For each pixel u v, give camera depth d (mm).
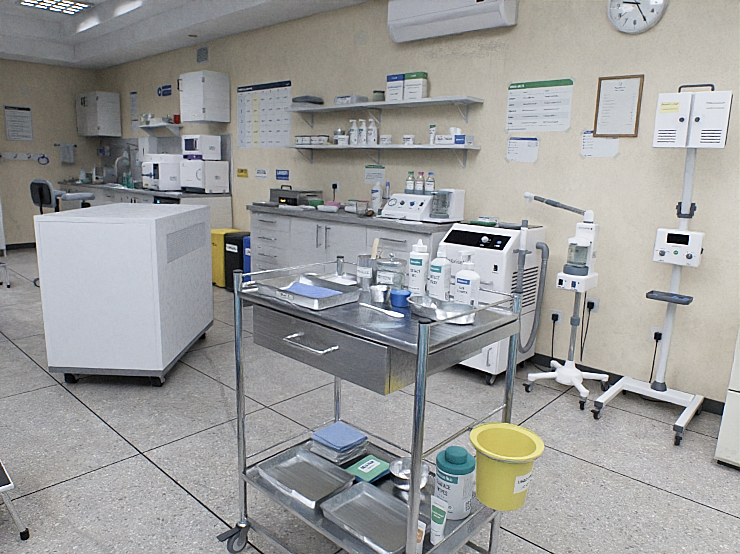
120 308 2717
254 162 5207
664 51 2729
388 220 3470
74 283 2687
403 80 3732
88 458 2174
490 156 3491
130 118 6886
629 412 2780
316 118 4543
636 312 3001
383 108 4026
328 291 1509
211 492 1987
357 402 2807
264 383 3007
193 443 2332
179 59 5899
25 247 7137
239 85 5213
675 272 2667
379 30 3967
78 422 2470
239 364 1560
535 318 3160
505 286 2922
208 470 2130
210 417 2579
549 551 1730
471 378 3183
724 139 2330
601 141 3006
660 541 1784
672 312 2703
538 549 1738
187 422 2519
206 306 3561
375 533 1396
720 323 2721
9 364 3123
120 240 2645
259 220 4278
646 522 1884
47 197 4874
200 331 3441
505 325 1335
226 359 3352
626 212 2967
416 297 1411
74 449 2236
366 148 3999
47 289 2692
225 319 4207
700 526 1864
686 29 2647
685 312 2828
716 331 2739
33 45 6400
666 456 2343
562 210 3215
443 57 3629
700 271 2754
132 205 3371
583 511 1943
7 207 6910
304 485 1598
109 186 6209
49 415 2523
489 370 3028
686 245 2560
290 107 4747
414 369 1239
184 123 5994
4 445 2237
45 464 2113
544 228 3180
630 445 2435
